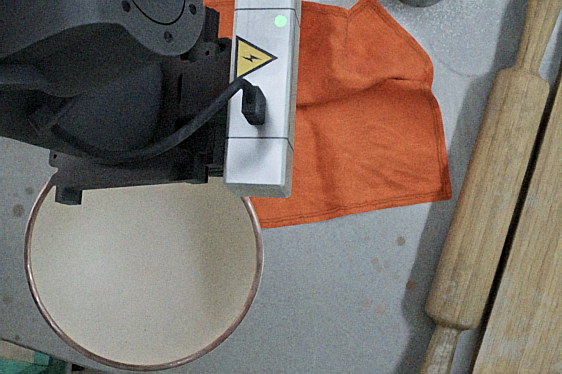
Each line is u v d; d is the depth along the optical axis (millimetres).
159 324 592
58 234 578
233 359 827
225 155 410
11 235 830
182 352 568
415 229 830
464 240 788
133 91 433
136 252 603
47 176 832
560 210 813
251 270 568
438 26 836
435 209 831
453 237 795
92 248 597
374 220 831
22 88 358
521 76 790
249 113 393
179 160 439
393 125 831
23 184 832
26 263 550
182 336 582
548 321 810
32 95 392
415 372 826
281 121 409
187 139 446
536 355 809
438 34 836
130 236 602
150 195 599
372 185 830
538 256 812
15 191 831
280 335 827
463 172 832
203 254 602
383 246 830
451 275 788
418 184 830
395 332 828
